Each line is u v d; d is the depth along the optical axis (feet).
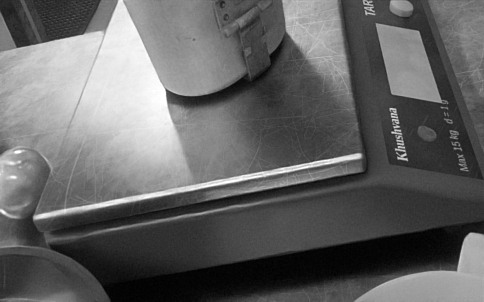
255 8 1.536
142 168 1.454
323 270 1.455
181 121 1.552
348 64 1.556
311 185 1.371
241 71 1.585
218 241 1.435
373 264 1.432
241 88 1.592
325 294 1.405
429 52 1.760
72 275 1.258
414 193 1.346
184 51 1.511
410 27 1.850
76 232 1.455
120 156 1.509
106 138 1.580
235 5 1.509
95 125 1.636
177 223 1.413
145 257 1.469
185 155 1.449
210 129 1.498
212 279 1.518
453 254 1.398
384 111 1.514
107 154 1.529
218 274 1.525
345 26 1.812
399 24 1.852
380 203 1.362
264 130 1.444
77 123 1.665
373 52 1.709
